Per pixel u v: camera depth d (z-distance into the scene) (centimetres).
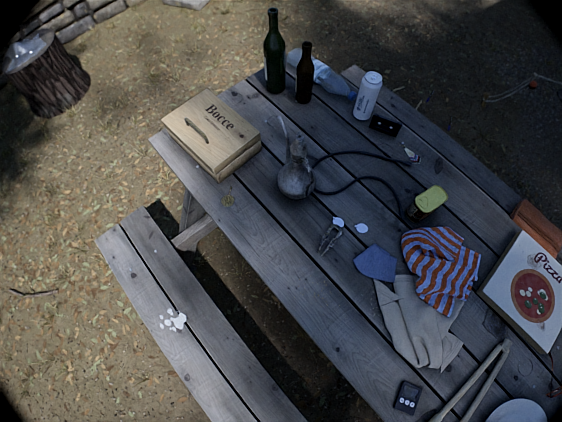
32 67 163.7
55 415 125.0
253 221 86.3
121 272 110.5
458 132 191.2
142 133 190.5
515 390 67.6
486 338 73.1
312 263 81.4
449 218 86.6
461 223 86.0
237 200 89.0
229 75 210.6
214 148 85.6
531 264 77.2
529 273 76.2
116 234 116.6
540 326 70.5
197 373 97.0
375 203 88.5
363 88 88.5
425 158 94.9
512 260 77.8
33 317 144.1
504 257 78.6
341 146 96.6
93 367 135.6
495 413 64.2
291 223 86.0
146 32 234.3
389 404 67.6
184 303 106.2
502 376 69.2
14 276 152.6
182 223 121.0
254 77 109.0
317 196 89.5
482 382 68.9
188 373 97.0
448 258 78.3
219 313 104.9
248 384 95.9
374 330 74.5
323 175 92.3
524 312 72.1
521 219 112.9
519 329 71.9
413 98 202.3
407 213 85.8
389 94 145.5
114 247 114.4
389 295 76.2
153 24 238.9
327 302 77.3
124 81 211.0
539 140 189.8
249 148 90.1
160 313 104.7
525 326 70.7
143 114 197.4
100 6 231.6
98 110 198.3
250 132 87.8
